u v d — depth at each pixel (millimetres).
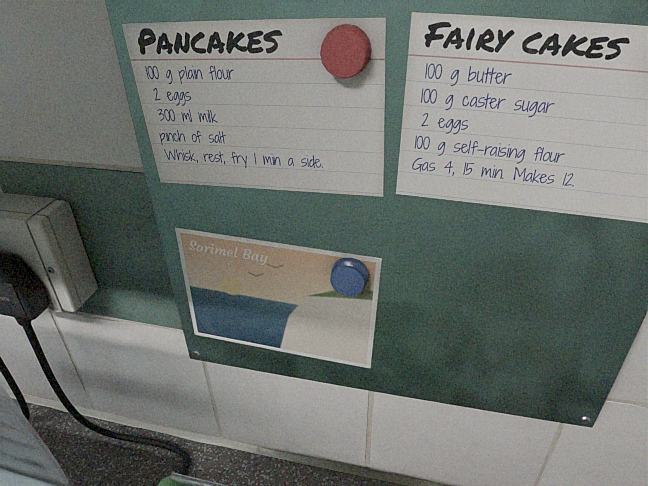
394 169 284
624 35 219
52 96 321
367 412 424
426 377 371
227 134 296
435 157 273
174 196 332
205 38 266
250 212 325
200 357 422
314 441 466
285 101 276
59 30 293
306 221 318
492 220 287
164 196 334
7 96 329
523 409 366
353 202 302
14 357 514
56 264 363
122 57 285
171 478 344
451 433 413
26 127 340
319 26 249
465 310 328
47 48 302
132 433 514
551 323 317
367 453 459
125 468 480
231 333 394
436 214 293
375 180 290
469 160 269
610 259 282
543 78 238
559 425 380
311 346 381
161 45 274
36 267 368
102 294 420
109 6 269
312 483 465
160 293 401
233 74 274
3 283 352
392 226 305
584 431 376
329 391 419
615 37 220
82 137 334
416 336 350
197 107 291
